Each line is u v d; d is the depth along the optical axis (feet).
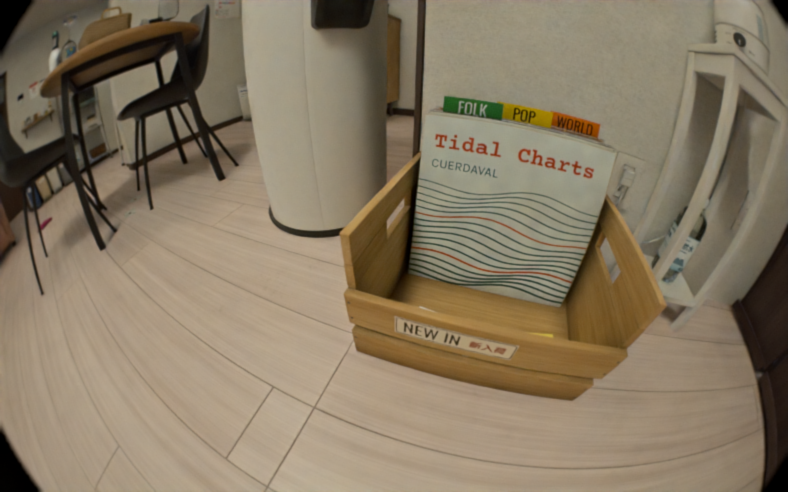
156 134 4.586
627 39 0.873
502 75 1.335
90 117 4.814
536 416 1.024
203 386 1.060
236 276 1.764
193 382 1.063
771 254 0.837
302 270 1.851
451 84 1.473
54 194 4.193
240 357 1.251
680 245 0.983
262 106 1.556
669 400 0.884
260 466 0.789
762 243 0.892
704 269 1.377
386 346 1.211
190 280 1.689
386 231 1.282
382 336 1.207
